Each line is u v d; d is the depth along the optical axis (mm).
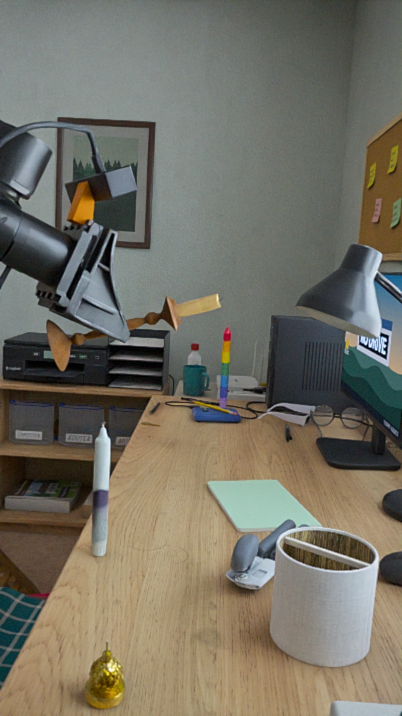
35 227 601
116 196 597
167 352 2657
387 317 1229
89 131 614
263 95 2718
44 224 613
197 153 2761
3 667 1032
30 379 2531
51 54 2719
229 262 2825
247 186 2775
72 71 2727
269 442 1458
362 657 650
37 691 575
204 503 1057
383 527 998
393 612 746
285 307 2847
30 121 2762
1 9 2699
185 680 602
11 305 2883
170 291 2852
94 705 557
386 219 1933
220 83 2716
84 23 2697
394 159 1879
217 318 2864
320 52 2686
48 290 628
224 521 987
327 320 1017
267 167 2761
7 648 1086
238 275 2833
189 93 2726
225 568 832
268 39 2684
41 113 2756
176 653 643
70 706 558
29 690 576
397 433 1119
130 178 601
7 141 572
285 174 2763
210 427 1565
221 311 2858
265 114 2729
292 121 2730
